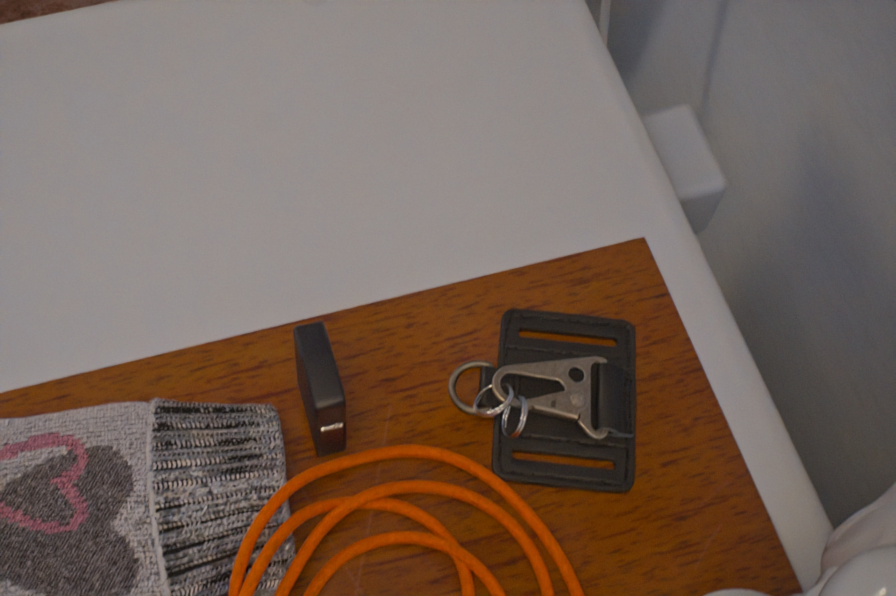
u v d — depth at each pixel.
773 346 0.820
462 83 0.619
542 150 0.600
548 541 0.502
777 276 0.791
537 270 0.567
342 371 0.542
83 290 0.562
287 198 0.586
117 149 0.598
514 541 0.507
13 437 0.506
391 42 0.631
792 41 0.706
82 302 0.559
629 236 0.577
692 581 0.499
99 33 0.632
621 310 0.558
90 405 0.534
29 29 0.633
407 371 0.543
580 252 0.572
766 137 0.762
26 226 0.577
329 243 0.574
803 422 0.804
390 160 0.596
